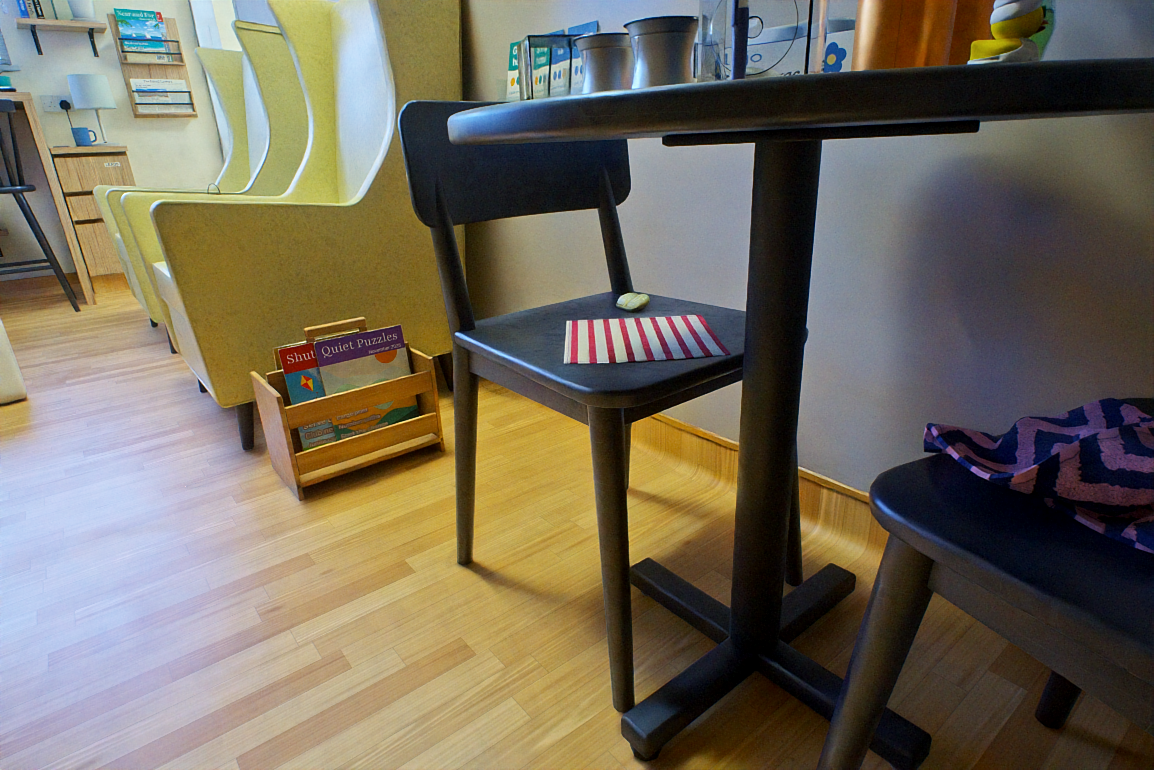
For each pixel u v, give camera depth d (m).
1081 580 0.391
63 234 3.853
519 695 0.889
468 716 0.860
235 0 3.210
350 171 2.016
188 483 1.521
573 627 1.010
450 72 1.705
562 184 1.118
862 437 1.109
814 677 0.830
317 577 1.159
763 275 0.700
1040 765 0.759
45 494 1.500
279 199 2.097
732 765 0.776
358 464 1.483
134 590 1.147
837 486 1.168
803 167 0.651
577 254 1.594
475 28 1.687
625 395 0.718
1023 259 0.856
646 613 1.033
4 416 1.990
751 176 1.149
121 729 0.865
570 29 1.407
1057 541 0.431
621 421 0.756
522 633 1.002
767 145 0.656
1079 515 0.448
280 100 2.513
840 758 0.582
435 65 1.672
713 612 0.953
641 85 0.530
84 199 3.668
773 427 0.754
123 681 0.945
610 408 0.744
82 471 1.606
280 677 0.939
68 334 2.939
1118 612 0.363
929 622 0.986
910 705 0.846
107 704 0.906
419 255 1.789
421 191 0.934
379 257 1.719
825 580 1.010
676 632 0.990
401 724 0.853
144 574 1.190
